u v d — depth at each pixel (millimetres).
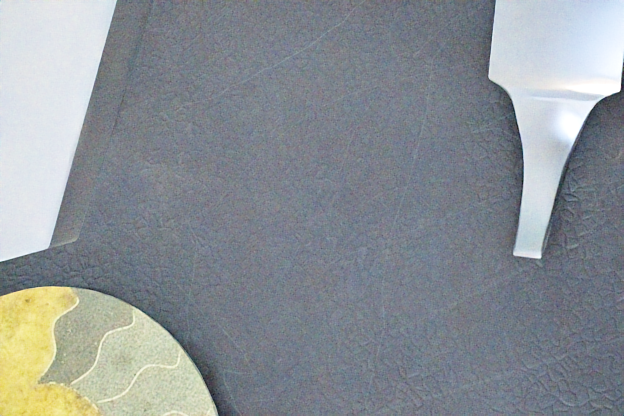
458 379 266
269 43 292
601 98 265
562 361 263
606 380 260
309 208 281
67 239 79
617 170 270
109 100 65
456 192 275
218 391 275
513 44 268
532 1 266
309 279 277
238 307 279
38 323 275
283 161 285
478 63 281
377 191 279
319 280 277
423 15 286
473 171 276
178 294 282
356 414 268
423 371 268
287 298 277
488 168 275
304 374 272
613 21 263
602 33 263
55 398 270
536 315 266
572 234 268
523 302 267
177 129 291
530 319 266
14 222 73
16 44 57
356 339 272
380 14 288
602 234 267
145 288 284
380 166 280
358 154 282
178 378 266
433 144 279
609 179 270
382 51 286
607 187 269
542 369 263
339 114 285
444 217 275
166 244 285
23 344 274
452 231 273
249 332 277
